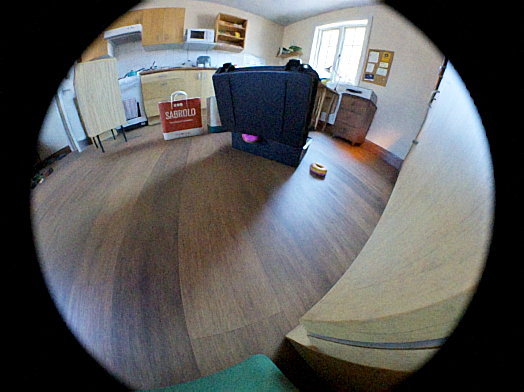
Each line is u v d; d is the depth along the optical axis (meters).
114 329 0.088
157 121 1.576
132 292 0.163
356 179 0.687
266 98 0.394
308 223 0.386
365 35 0.671
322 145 1.149
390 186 0.732
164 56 1.129
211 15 0.890
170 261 0.244
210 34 1.057
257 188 0.489
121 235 0.251
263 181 0.529
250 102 0.434
